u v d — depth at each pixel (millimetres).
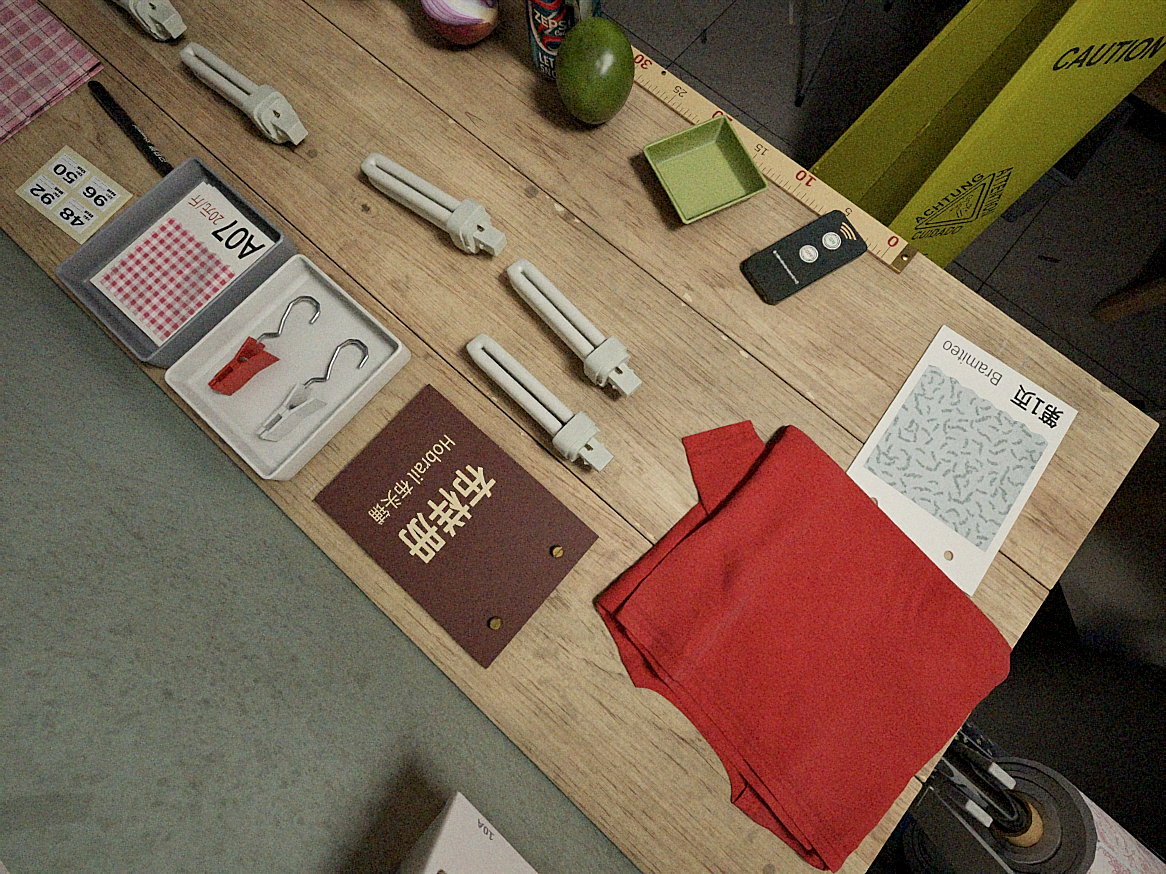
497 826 242
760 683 319
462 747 276
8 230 393
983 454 355
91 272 378
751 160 383
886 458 354
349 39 431
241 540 283
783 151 1355
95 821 125
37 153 407
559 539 334
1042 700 1074
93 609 175
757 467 347
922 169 855
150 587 203
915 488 350
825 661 320
